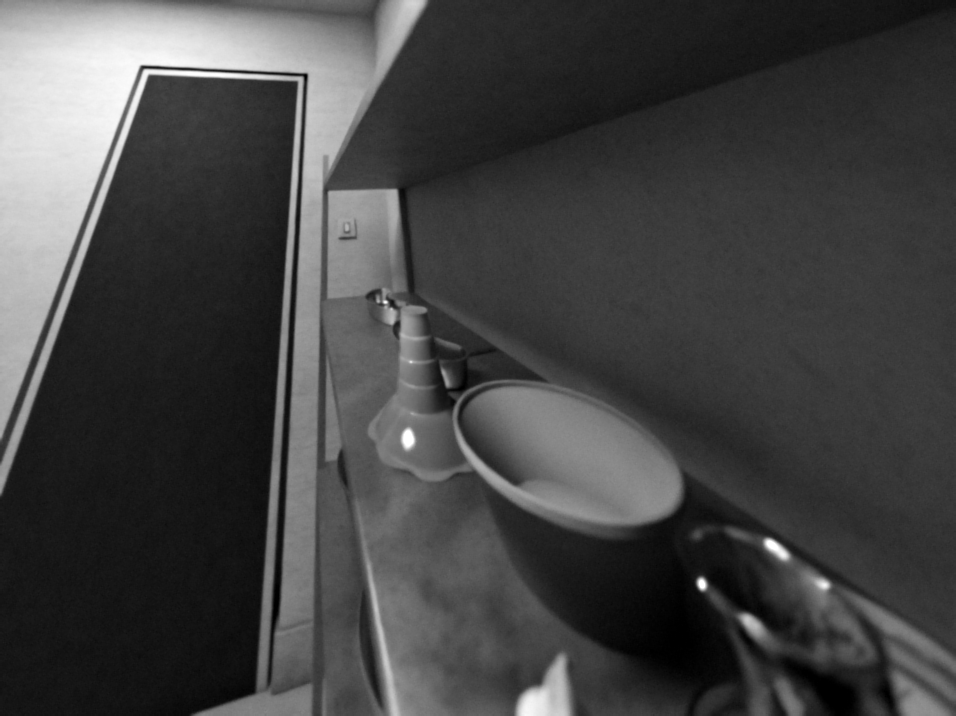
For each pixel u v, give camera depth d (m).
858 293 0.208
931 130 0.186
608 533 0.181
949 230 0.180
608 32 0.191
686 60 0.233
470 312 0.687
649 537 0.180
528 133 0.431
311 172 1.451
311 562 0.903
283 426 1.091
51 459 0.904
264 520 0.925
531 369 0.499
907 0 0.172
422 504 0.273
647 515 0.237
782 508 0.237
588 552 0.185
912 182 0.191
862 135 0.209
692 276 0.297
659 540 0.184
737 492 0.261
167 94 1.501
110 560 0.841
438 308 0.849
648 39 0.201
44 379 0.977
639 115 0.352
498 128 0.399
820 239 0.225
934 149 0.185
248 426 1.013
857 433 0.206
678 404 0.304
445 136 0.428
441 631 0.189
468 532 0.247
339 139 1.558
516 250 0.546
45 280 1.089
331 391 1.092
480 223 0.663
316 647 0.669
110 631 0.790
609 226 0.381
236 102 1.549
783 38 0.207
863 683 0.106
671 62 0.235
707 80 0.272
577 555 0.187
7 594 0.788
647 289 0.336
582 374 0.408
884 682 0.107
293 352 1.202
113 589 0.820
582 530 0.185
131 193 1.269
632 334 0.349
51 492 0.876
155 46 1.611
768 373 0.247
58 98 1.394
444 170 0.755
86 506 0.876
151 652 0.787
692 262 0.298
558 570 0.192
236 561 0.879
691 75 0.260
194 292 1.153
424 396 0.356
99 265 1.138
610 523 0.183
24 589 0.795
